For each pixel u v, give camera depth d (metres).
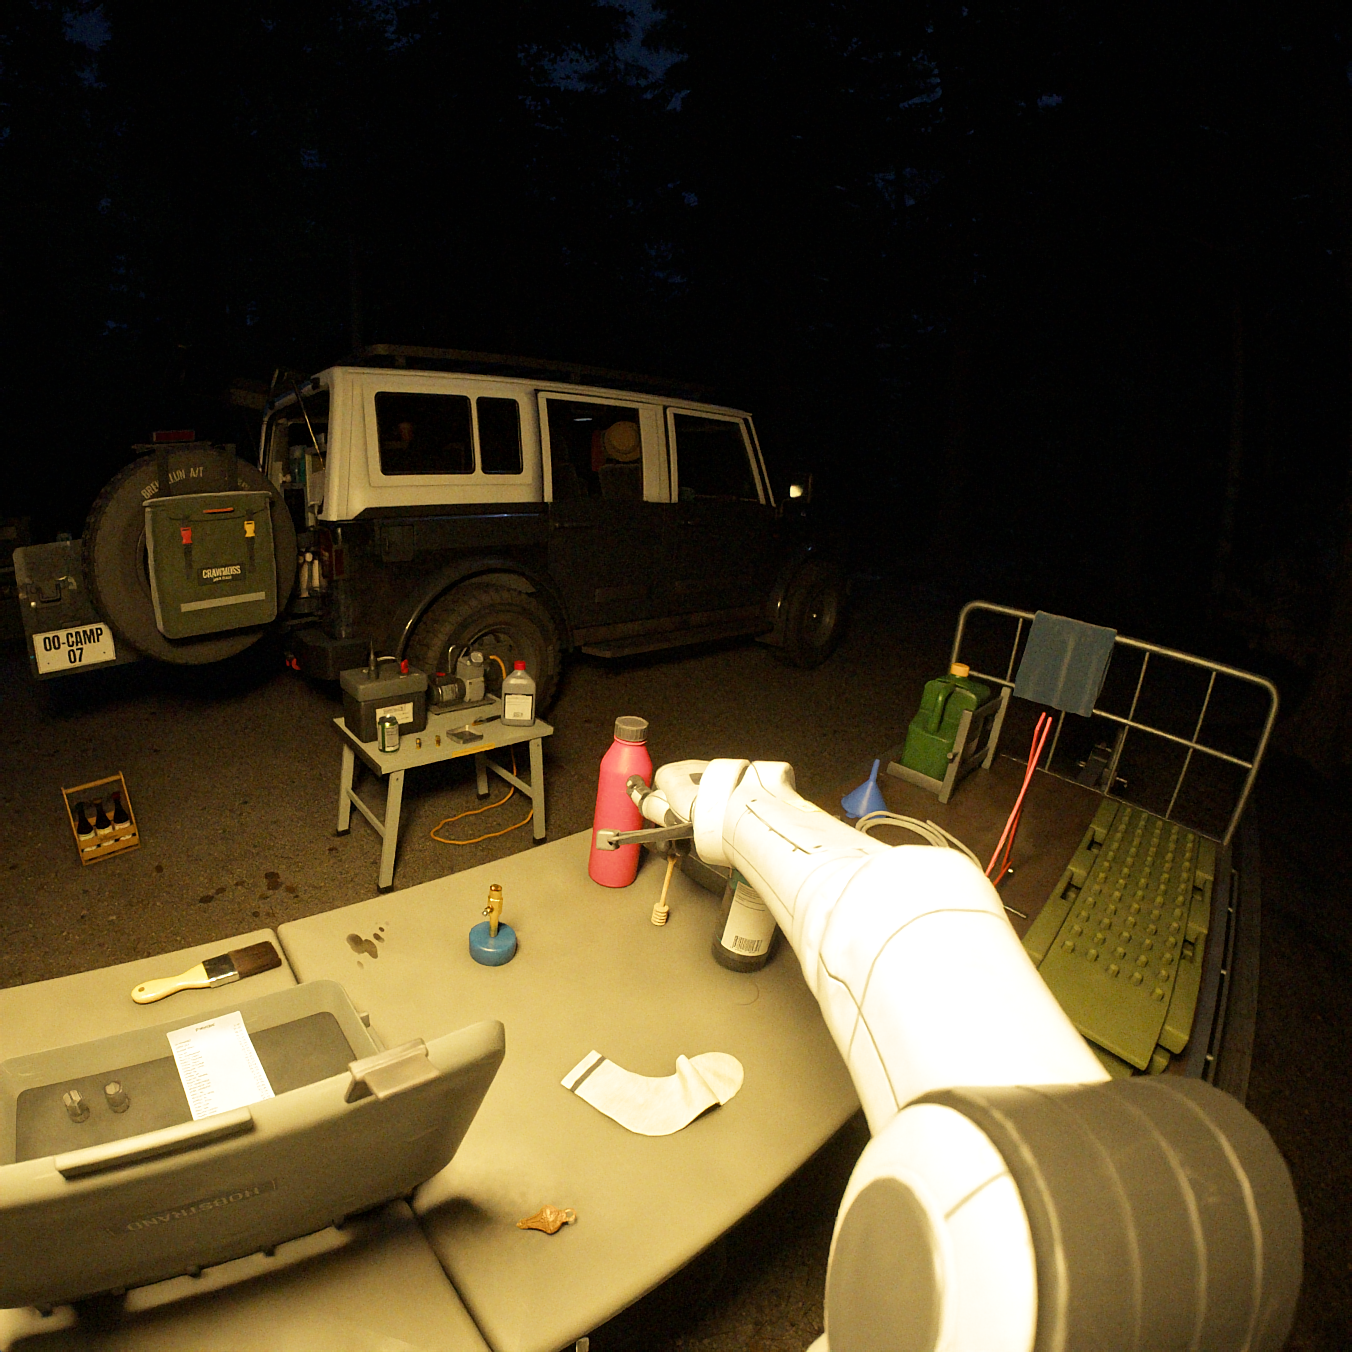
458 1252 0.416
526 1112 0.545
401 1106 0.290
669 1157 0.479
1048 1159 0.071
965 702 1.274
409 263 9.225
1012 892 0.909
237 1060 0.581
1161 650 1.002
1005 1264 0.063
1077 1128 0.075
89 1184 0.221
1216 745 2.478
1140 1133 0.067
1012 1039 0.114
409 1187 0.412
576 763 2.966
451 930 0.816
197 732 3.464
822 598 4.216
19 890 2.054
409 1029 0.656
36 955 1.743
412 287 7.890
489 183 9.232
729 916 0.688
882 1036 0.157
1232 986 0.916
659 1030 0.627
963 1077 0.116
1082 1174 0.065
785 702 3.645
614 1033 0.631
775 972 0.686
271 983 0.727
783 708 3.549
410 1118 0.320
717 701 3.703
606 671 4.331
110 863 2.242
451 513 2.833
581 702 3.760
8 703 4.010
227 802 2.699
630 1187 0.457
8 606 5.092
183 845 2.370
